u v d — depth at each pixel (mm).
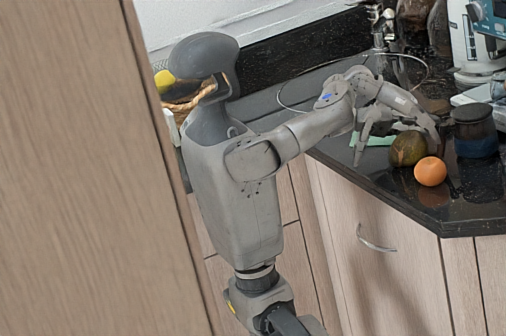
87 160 349
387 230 2092
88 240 358
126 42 342
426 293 2023
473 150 1996
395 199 1964
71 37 334
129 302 372
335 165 2193
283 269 2473
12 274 351
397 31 2900
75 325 367
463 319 1917
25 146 339
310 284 2517
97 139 348
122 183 357
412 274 2054
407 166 2052
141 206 362
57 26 331
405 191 1967
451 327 1971
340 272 2453
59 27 331
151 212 365
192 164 1925
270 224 1909
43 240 352
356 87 1963
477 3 1985
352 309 2468
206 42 1814
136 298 373
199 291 382
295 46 2924
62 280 359
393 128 2113
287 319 1978
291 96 2618
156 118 353
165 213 367
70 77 338
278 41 2898
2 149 336
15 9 324
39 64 333
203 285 380
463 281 1877
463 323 1922
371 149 2188
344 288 2467
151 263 371
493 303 1879
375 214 2121
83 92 341
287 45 2913
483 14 1984
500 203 1832
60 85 337
